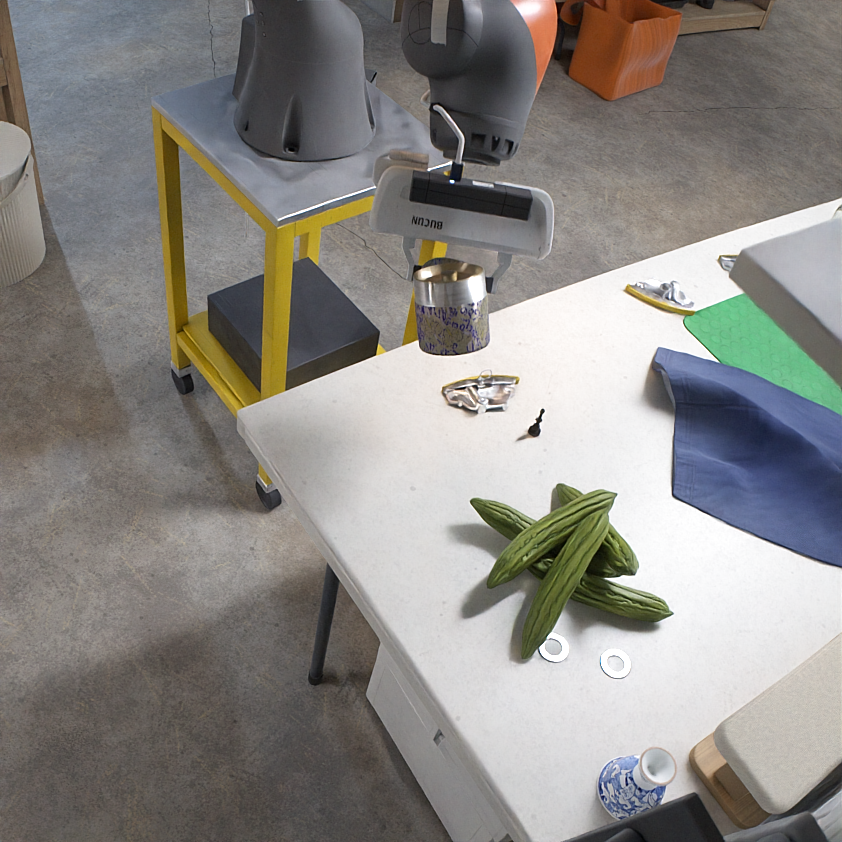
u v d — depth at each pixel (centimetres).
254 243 239.3
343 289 231.3
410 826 166.4
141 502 198.4
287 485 110.3
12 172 202.8
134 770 170.4
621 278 129.9
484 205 85.8
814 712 85.5
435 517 108.1
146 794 168.3
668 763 86.5
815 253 39.8
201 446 205.9
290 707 176.9
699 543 107.6
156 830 165.2
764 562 106.6
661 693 98.1
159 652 181.8
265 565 191.6
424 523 107.7
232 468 203.1
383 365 119.4
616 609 100.5
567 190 256.5
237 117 140.1
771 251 39.5
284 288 143.8
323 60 124.9
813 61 318.7
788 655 100.6
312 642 183.5
